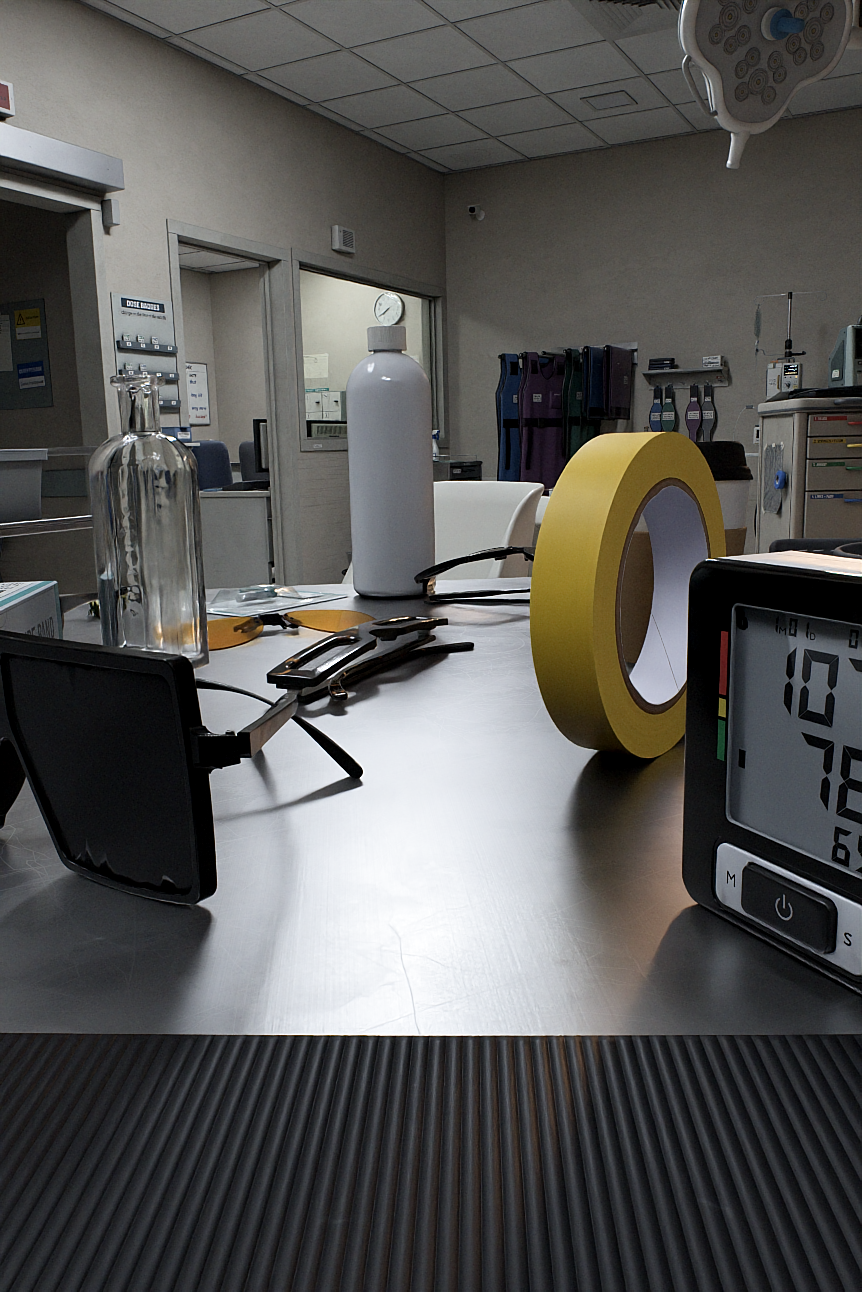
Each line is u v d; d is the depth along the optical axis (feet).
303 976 0.714
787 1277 0.425
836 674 0.664
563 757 1.202
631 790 1.081
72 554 17.980
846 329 13.119
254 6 15.218
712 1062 0.577
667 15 15.808
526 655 1.795
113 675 0.816
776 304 21.943
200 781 0.798
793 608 0.680
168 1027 0.654
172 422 17.230
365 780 1.137
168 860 0.828
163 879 0.836
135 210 16.143
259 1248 0.449
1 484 8.967
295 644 1.955
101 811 0.860
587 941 0.754
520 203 24.205
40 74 14.351
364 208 21.962
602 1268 0.433
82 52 14.976
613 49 17.244
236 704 1.498
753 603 0.713
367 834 0.977
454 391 25.894
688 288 22.747
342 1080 0.570
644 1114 0.533
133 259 16.182
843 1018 0.643
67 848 0.900
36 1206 0.477
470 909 0.812
